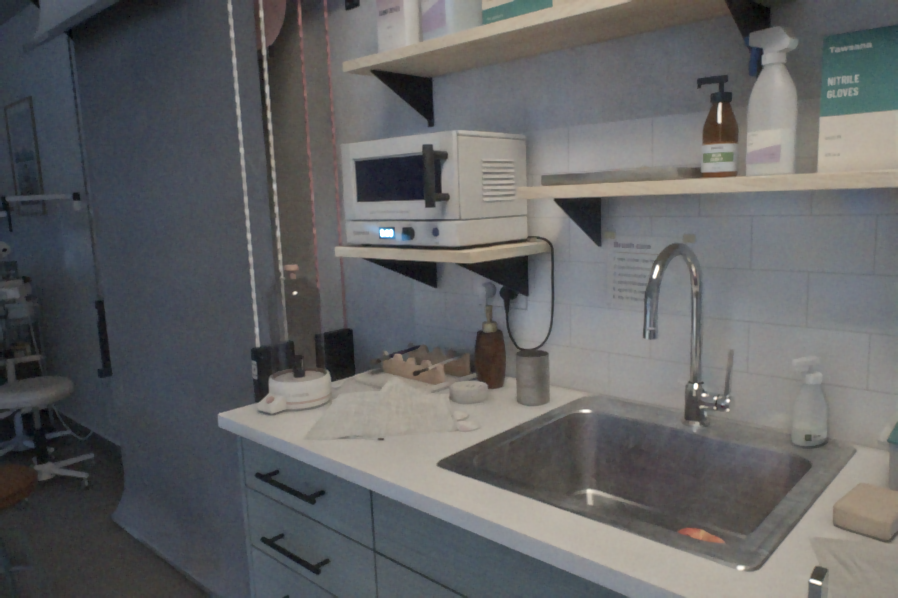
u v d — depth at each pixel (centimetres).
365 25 189.3
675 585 77.7
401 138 145.0
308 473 133.3
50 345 431.5
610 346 148.5
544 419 135.7
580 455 140.9
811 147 115.9
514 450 126.0
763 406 127.5
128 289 265.6
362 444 126.3
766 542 85.6
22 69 395.4
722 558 82.2
